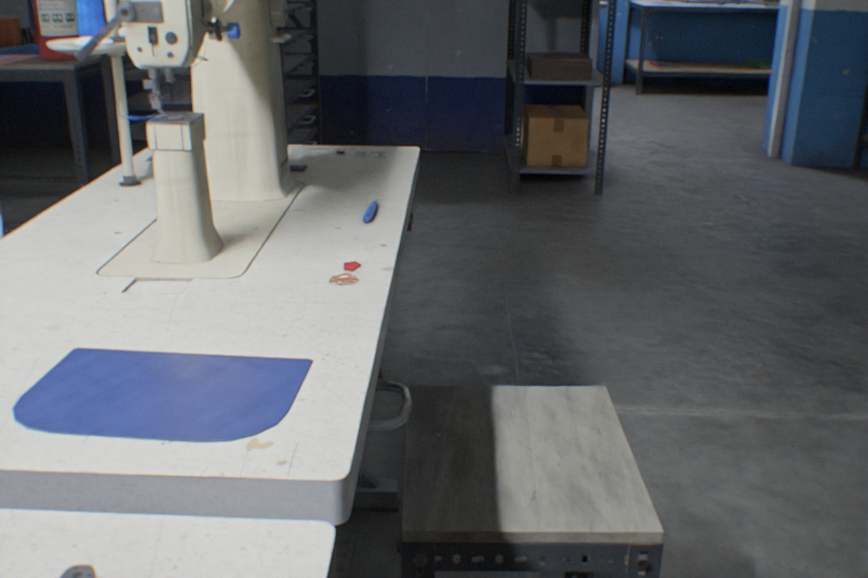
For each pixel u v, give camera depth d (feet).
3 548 1.858
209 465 2.177
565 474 3.581
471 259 11.345
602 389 4.288
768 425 7.385
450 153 17.365
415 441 3.813
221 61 4.270
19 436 2.293
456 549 3.253
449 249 11.719
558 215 13.307
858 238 12.398
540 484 3.511
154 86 3.421
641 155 17.407
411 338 8.999
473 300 10.003
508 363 8.471
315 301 3.213
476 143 17.489
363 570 5.598
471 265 11.126
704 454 6.947
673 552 5.793
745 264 11.279
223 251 3.738
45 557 1.833
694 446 7.060
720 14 26.509
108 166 16.076
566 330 9.230
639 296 10.174
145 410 2.423
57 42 4.280
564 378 8.182
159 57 3.272
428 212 13.384
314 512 2.160
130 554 1.849
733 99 24.570
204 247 3.607
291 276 3.458
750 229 12.742
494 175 15.672
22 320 3.018
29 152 17.173
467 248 11.767
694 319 9.544
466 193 14.471
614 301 10.019
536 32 16.681
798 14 16.382
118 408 2.431
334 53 16.945
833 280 10.752
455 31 16.724
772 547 5.844
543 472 3.594
